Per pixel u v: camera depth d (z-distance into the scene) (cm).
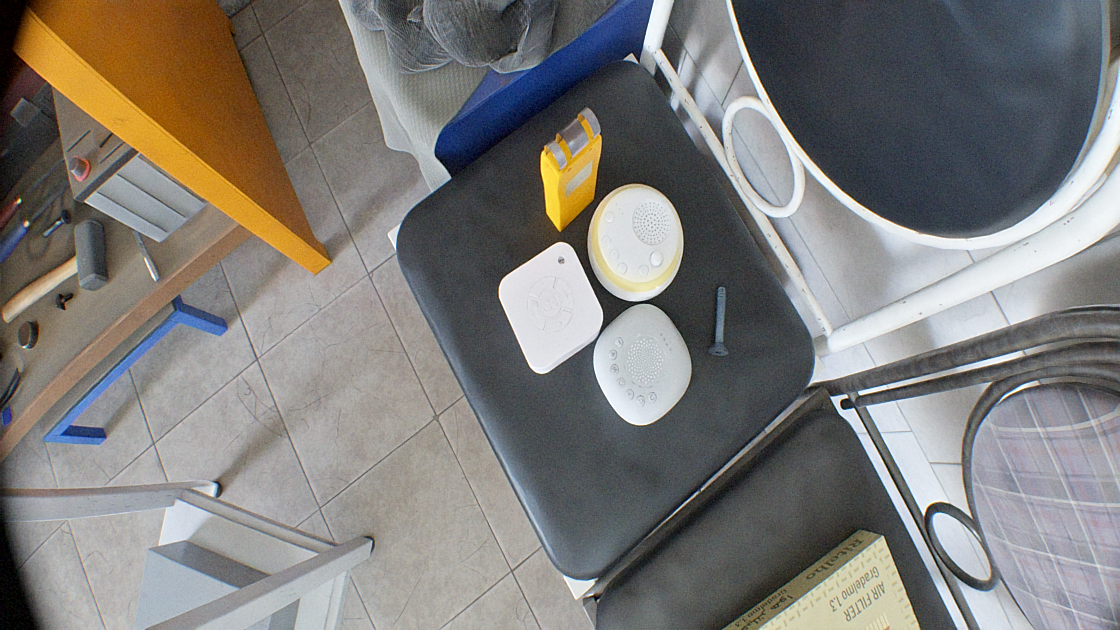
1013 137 30.1
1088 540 35.0
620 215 59.9
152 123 59.5
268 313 110.9
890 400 57.5
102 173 67.0
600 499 59.4
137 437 105.2
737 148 92.3
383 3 57.0
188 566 78.7
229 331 109.9
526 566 104.5
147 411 106.3
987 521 48.1
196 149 68.8
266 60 120.9
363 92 120.2
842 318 86.9
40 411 81.1
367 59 64.6
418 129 61.9
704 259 64.5
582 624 103.0
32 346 80.6
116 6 60.3
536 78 66.8
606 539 58.8
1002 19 27.0
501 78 63.8
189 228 85.9
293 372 109.1
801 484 61.3
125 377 107.2
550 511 59.1
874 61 37.4
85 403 91.2
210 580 78.4
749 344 62.9
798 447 62.4
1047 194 30.9
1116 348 31.3
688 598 58.7
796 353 63.2
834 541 60.2
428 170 67.5
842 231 76.6
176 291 86.3
